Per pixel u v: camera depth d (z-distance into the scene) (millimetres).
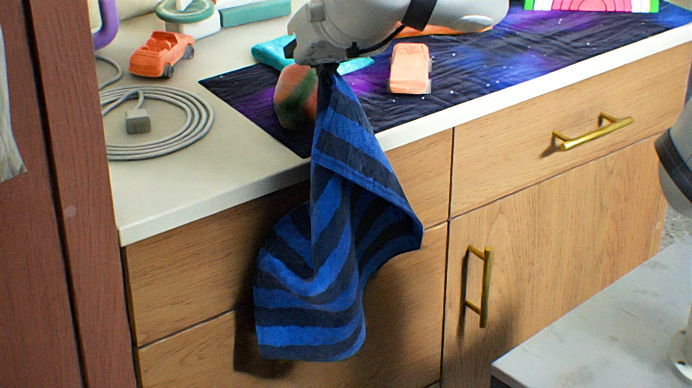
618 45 1662
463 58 1626
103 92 1529
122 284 1255
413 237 1478
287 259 1381
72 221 1182
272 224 1411
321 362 1574
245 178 1353
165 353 1398
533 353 1298
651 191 1873
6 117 1022
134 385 1329
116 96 1522
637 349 1303
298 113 1402
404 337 1657
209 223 1351
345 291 1362
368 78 1573
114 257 1233
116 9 1603
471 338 1754
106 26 1607
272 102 1513
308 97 1401
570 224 1779
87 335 1257
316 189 1330
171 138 1427
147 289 1338
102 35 1610
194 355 1428
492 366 1283
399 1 1015
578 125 1685
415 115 1482
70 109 1125
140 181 1347
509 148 1615
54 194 1165
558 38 1683
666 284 1408
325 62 1226
